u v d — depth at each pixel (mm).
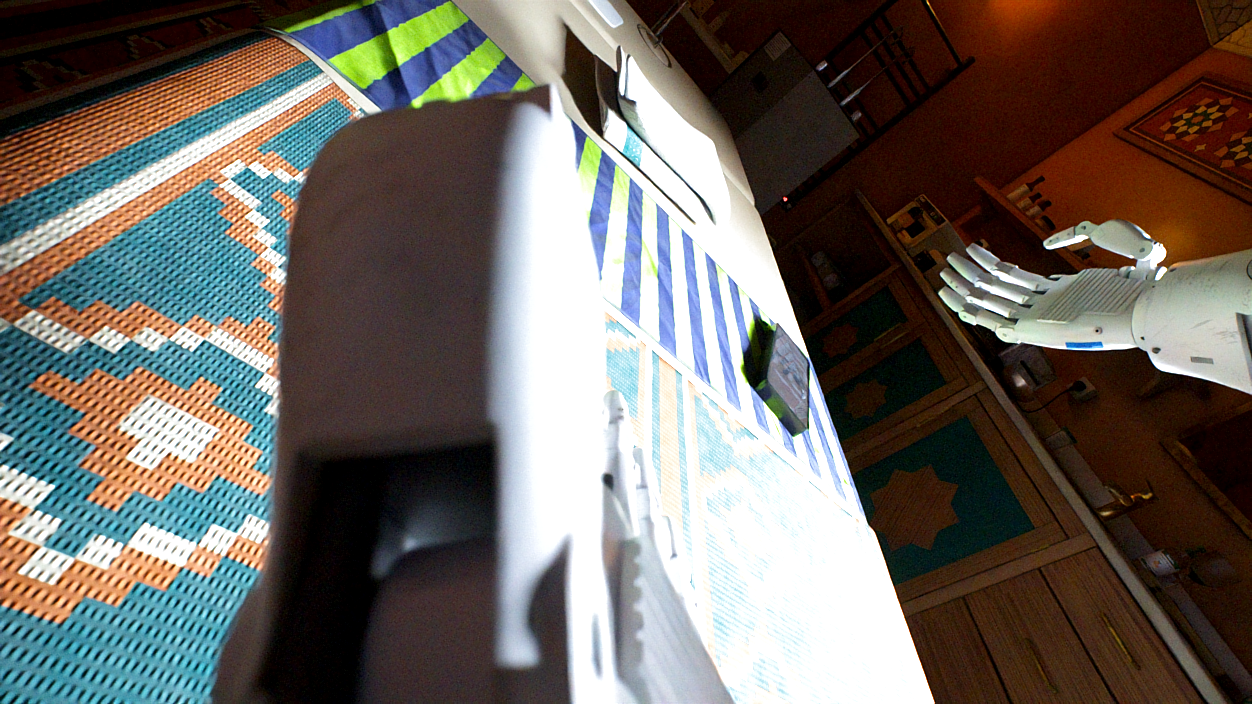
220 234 232
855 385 2352
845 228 3269
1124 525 1872
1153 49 2728
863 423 2209
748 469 478
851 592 494
